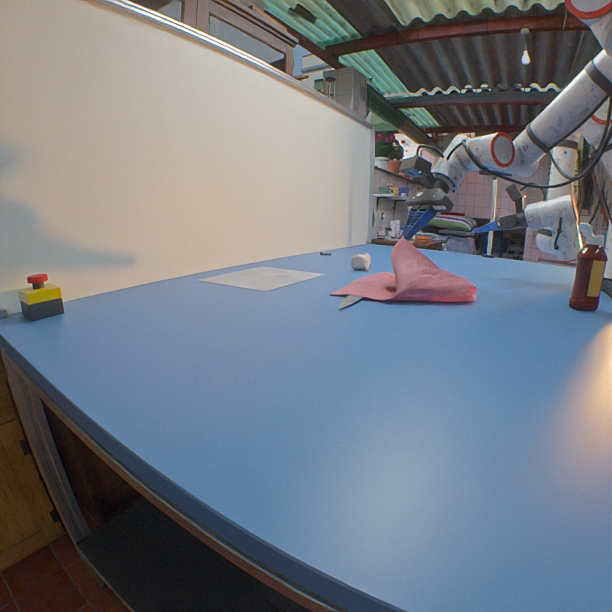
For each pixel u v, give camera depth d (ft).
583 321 1.998
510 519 0.607
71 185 2.105
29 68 1.631
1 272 1.807
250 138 3.562
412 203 2.749
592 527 0.548
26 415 1.911
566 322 1.969
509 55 7.723
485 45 7.449
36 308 1.788
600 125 2.279
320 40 8.433
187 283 2.846
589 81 1.615
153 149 2.613
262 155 3.784
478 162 2.332
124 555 2.237
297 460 0.821
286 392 1.152
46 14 1.588
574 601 0.409
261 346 1.542
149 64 2.354
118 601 2.432
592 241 2.140
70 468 3.324
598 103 1.686
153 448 0.829
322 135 4.769
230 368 1.316
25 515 2.559
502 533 0.575
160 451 0.820
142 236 2.713
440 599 0.458
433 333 1.745
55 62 1.756
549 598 0.425
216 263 3.514
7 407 2.390
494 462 0.787
